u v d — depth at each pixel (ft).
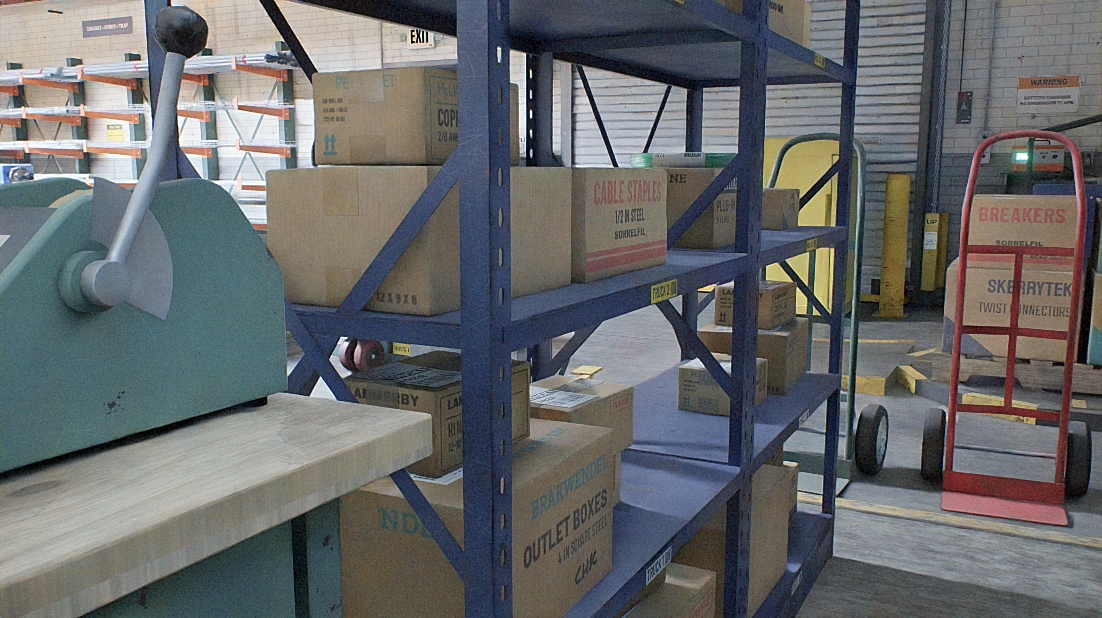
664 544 4.606
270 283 2.749
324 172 3.297
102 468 2.195
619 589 4.117
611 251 4.319
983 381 14.709
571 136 28.411
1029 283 13.952
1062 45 22.592
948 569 8.414
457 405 3.567
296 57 4.151
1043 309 13.917
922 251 24.524
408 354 16.323
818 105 25.114
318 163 3.475
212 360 2.576
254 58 30.785
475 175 2.921
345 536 3.458
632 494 5.313
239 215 2.624
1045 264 13.967
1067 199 13.967
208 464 2.226
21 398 2.097
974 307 14.329
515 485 3.442
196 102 32.488
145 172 2.250
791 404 7.356
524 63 29.215
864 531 9.294
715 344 7.783
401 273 3.192
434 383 3.571
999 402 13.538
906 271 24.652
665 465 5.835
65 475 2.145
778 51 5.806
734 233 6.236
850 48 8.038
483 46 2.847
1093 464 11.424
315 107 3.443
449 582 3.276
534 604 3.601
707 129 26.569
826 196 21.918
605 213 4.235
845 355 17.140
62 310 2.169
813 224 22.158
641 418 6.935
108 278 2.158
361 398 3.626
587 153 28.357
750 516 5.968
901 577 8.247
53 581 1.673
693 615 5.511
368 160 3.363
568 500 3.817
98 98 38.214
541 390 4.913
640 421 6.852
